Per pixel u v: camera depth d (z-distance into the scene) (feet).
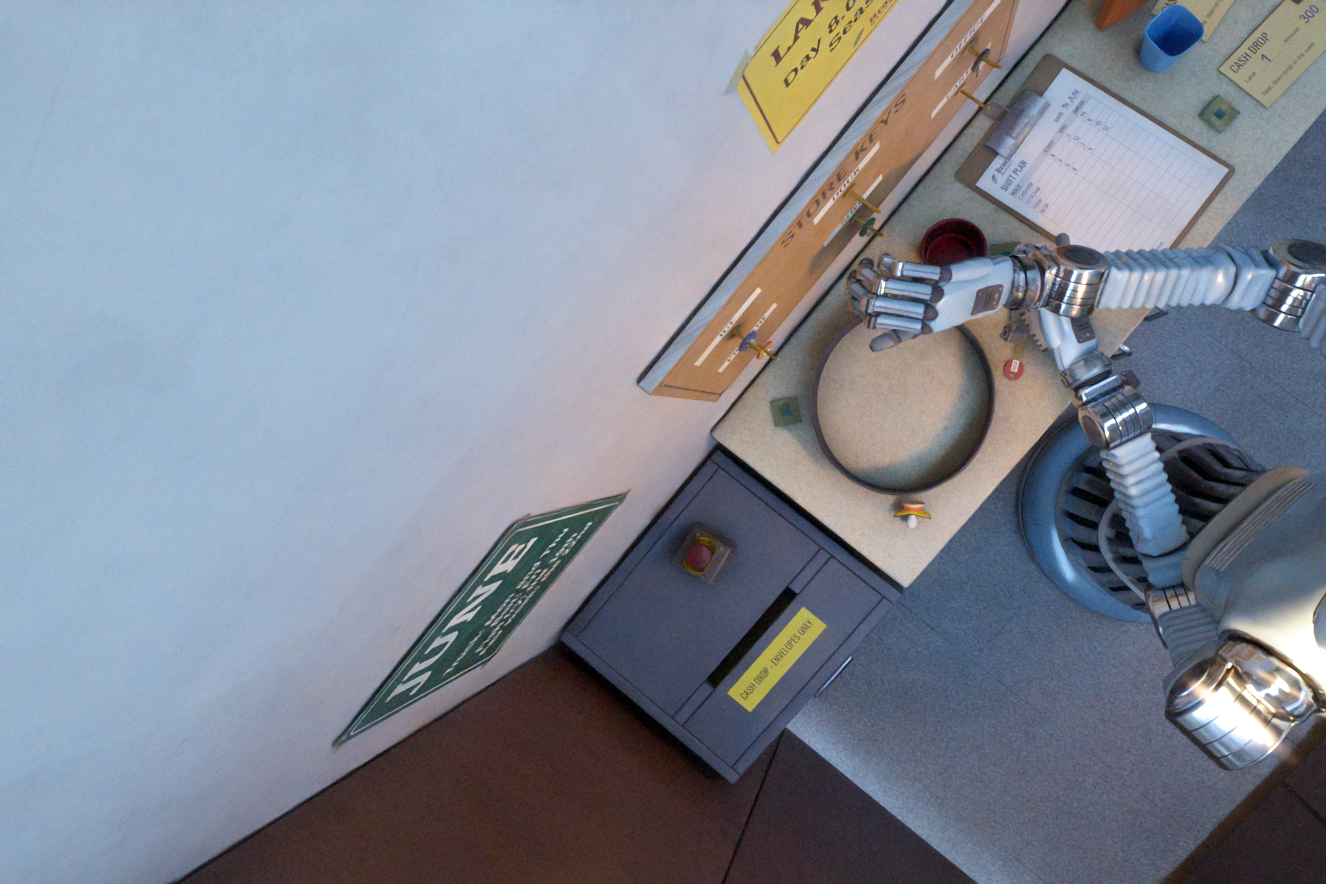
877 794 8.035
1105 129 4.864
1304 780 6.922
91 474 1.273
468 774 4.417
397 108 1.263
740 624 5.773
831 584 5.674
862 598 5.642
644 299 2.708
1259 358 7.469
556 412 2.784
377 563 2.446
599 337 2.622
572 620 6.215
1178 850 7.607
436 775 4.255
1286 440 7.439
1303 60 4.687
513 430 2.585
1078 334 4.321
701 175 2.376
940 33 3.049
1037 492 7.061
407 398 1.912
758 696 5.756
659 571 5.859
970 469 5.017
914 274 3.690
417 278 1.616
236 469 1.570
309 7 1.023
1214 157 4.775
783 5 2.043
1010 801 7.841
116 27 0.857
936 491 5.049
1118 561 5.538
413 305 1.670
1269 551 3.693
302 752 3.130
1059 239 4.458
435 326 1.793
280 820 3.433
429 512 2.497
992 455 4.996
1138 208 4.840
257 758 2.773
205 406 1.379
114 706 1.800
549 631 5.731
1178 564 4.392
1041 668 7.790
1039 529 7.049
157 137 0.981
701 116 2.113
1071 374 4.324
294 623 2.266
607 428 3.406
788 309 4.217
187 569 1.667
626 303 2.605
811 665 5.699
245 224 1.182
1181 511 5.154
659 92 1.861
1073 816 7.752
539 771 4.826
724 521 5.784
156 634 1.739
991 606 7.857
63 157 0.907
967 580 7.890
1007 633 7.836
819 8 2.216
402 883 3.557
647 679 5.879
